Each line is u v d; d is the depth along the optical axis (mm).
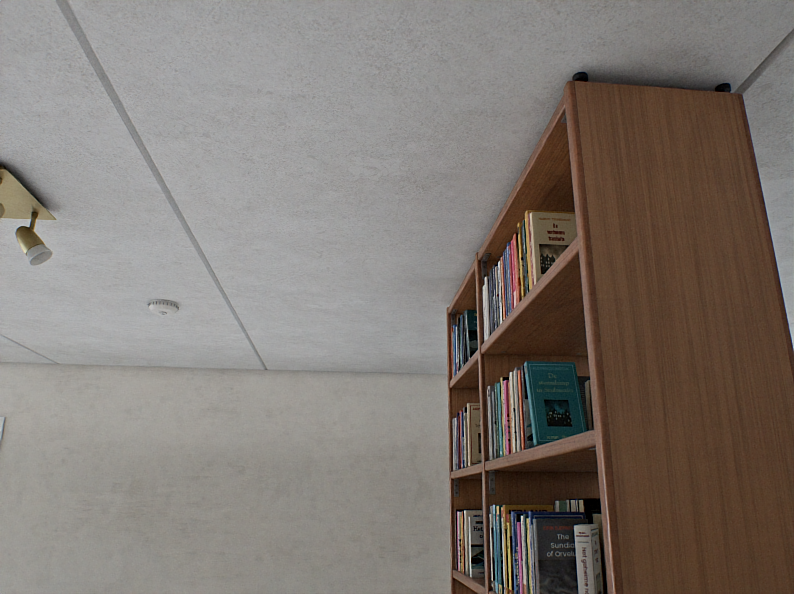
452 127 1307
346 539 3442
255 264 2065
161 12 999
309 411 3644
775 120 1266
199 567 3332
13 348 3237
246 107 1244
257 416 3609
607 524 889
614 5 979
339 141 1360
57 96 1208
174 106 1241
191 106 1241
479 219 1728
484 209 1669
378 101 1224
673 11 988
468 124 1296
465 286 2110
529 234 1388
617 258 1018
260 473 3512
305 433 3603
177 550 3348
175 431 3542
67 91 1193
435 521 3513
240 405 3620
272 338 2988
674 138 1104
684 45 1062
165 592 3278
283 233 1826
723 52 1077
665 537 885
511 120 1281
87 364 3598
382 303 2456
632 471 911
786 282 2192
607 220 1039
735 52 1076
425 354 3282
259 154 1413
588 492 1698
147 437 3518
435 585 3407
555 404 1319
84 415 3525
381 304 2468
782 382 976
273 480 3506
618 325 982
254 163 1450
